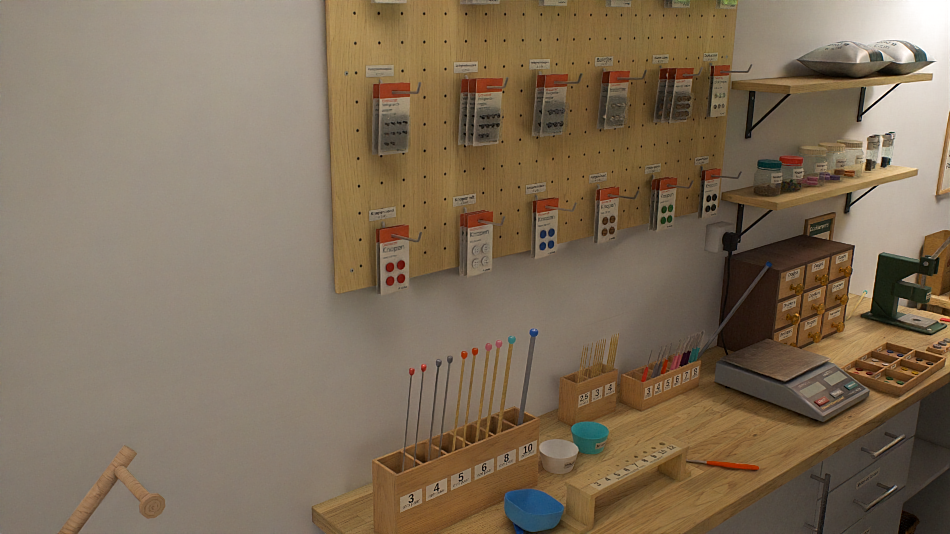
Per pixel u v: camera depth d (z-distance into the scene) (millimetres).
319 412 1671
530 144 1838
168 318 1429
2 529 1329
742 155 2429
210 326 1481
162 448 1473
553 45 1819
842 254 2572
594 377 2047
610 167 2024
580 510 1637
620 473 1681
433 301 1799
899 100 2987
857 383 2209
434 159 1679
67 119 1261
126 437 1427
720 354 2487
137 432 1437
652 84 2057
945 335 2654
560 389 2050
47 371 1321
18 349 1286
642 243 2219
